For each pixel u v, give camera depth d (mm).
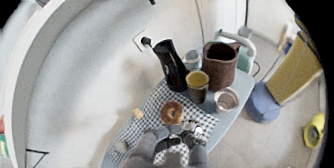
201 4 335
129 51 358
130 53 367
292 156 350
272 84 552
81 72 283
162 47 278
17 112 74
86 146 512
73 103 325
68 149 418
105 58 314
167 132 173
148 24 315
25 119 161
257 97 729
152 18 302
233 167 801
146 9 257
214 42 219
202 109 353
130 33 304
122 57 357
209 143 307
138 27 303
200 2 317
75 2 61
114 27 251
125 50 344
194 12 373
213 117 324
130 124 478
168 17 333
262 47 858
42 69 166
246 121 874
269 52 777
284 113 580
